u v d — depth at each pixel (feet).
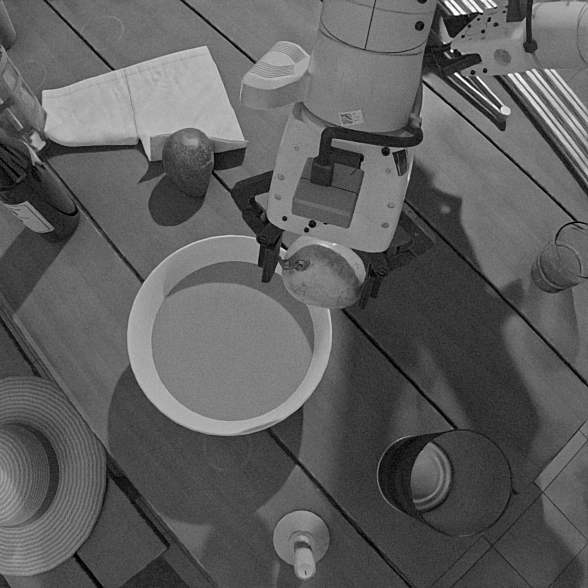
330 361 2.375
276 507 2.193
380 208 1.299
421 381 2.346
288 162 1.285
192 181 2.467
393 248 1.469
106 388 2.340
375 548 2.243
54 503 3.080
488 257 2.515
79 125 2.719
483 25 1.941
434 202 2.599
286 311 2.269
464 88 2.777
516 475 2.219
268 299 2.284
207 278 2.312
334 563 2.122
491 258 2.513
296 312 2.267
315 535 2.127
